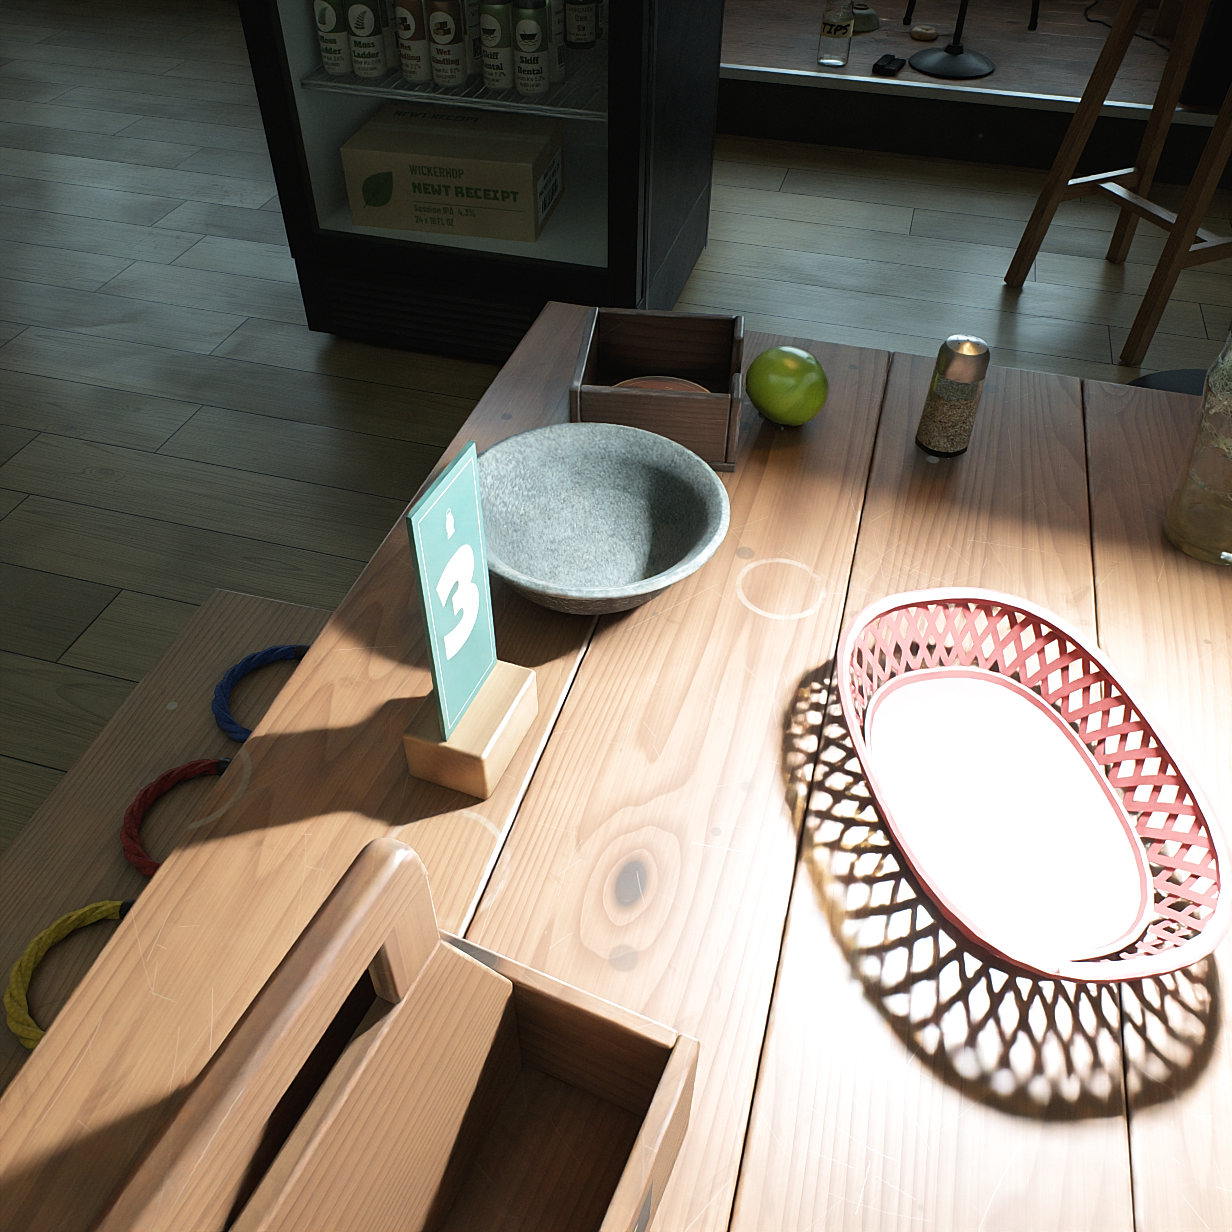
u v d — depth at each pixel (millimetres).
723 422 774
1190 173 3066
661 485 730
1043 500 783
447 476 484
